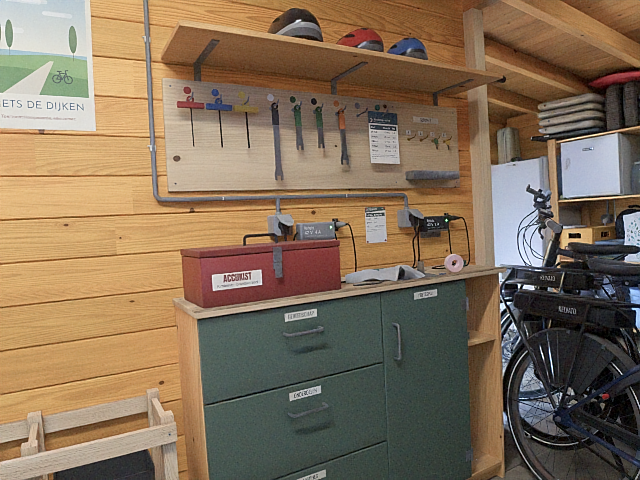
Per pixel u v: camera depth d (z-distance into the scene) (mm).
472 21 2109
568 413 1655
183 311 1387
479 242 2165
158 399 1424
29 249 1292
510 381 1971
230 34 1309
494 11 2652
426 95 2038
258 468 1325
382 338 1554
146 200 1453
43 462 1062
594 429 1668
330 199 1791
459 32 2144
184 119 1498
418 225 1944
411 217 1905
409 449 1608
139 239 1443
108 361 1396
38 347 1303
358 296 1499
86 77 1363
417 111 1994
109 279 1399
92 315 1375
